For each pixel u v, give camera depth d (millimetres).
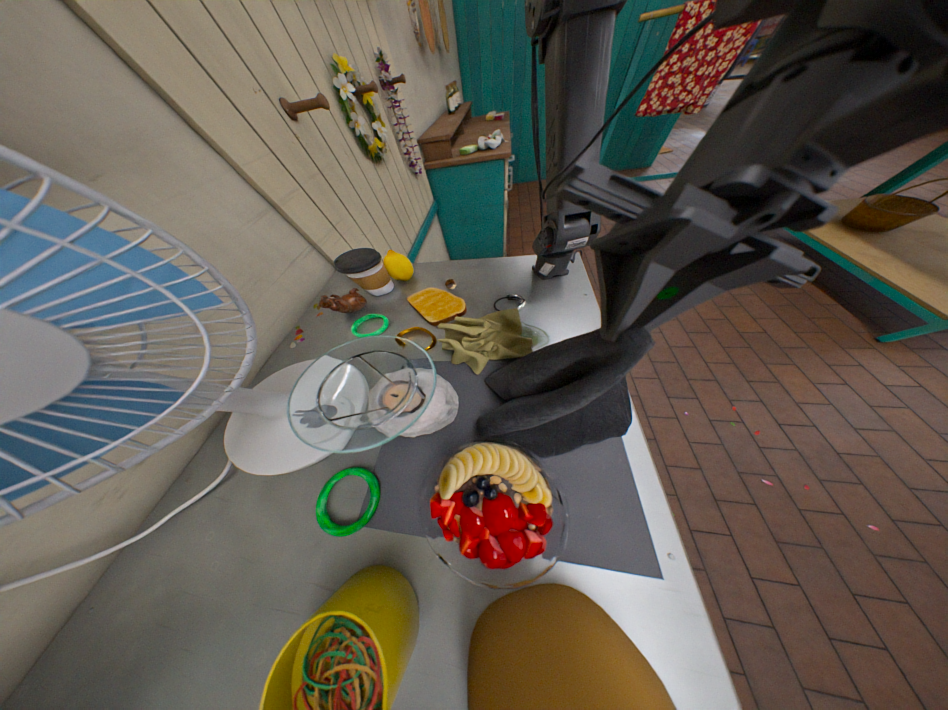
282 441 264
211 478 276
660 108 1592
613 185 103
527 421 193
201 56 291
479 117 1707
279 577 210
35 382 95
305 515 237
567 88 219
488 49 1864
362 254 386
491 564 148
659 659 154
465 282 445
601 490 213
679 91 1507
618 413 245
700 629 159
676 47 154
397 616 162
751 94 96
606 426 231
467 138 1321
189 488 272
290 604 197
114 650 195
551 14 192
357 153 602
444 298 403
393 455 259
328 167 504
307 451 261
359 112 608
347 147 563
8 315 88
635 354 125
